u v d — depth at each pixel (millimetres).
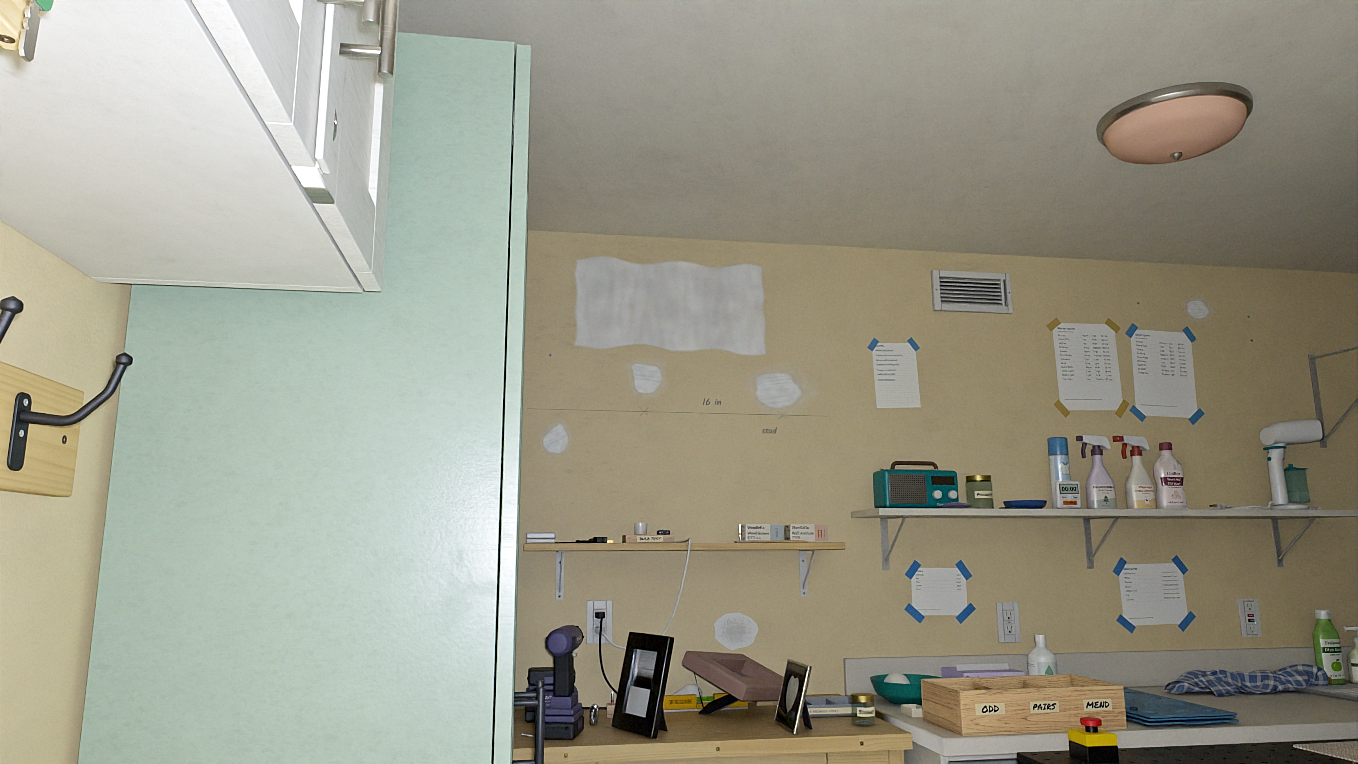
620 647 2428
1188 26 1664
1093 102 1945
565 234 2720
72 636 914
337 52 701
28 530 828
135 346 992
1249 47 1735
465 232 1076
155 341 997
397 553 997
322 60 675
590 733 2118
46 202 731
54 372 865
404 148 1083
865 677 2601
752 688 2244
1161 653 2761
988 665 2550
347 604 979
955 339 2864
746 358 2740
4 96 561
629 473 2618
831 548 2499
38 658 851
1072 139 2120
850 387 2777
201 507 973
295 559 979
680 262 2762
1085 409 2891
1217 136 1938
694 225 2668
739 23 1648
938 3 1591
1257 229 2723
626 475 2616
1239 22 1652
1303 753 1934
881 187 2395
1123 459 2882
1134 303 2993
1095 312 2963
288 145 635
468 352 1050
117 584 946
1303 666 2666
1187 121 1893
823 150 2172
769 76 1833
